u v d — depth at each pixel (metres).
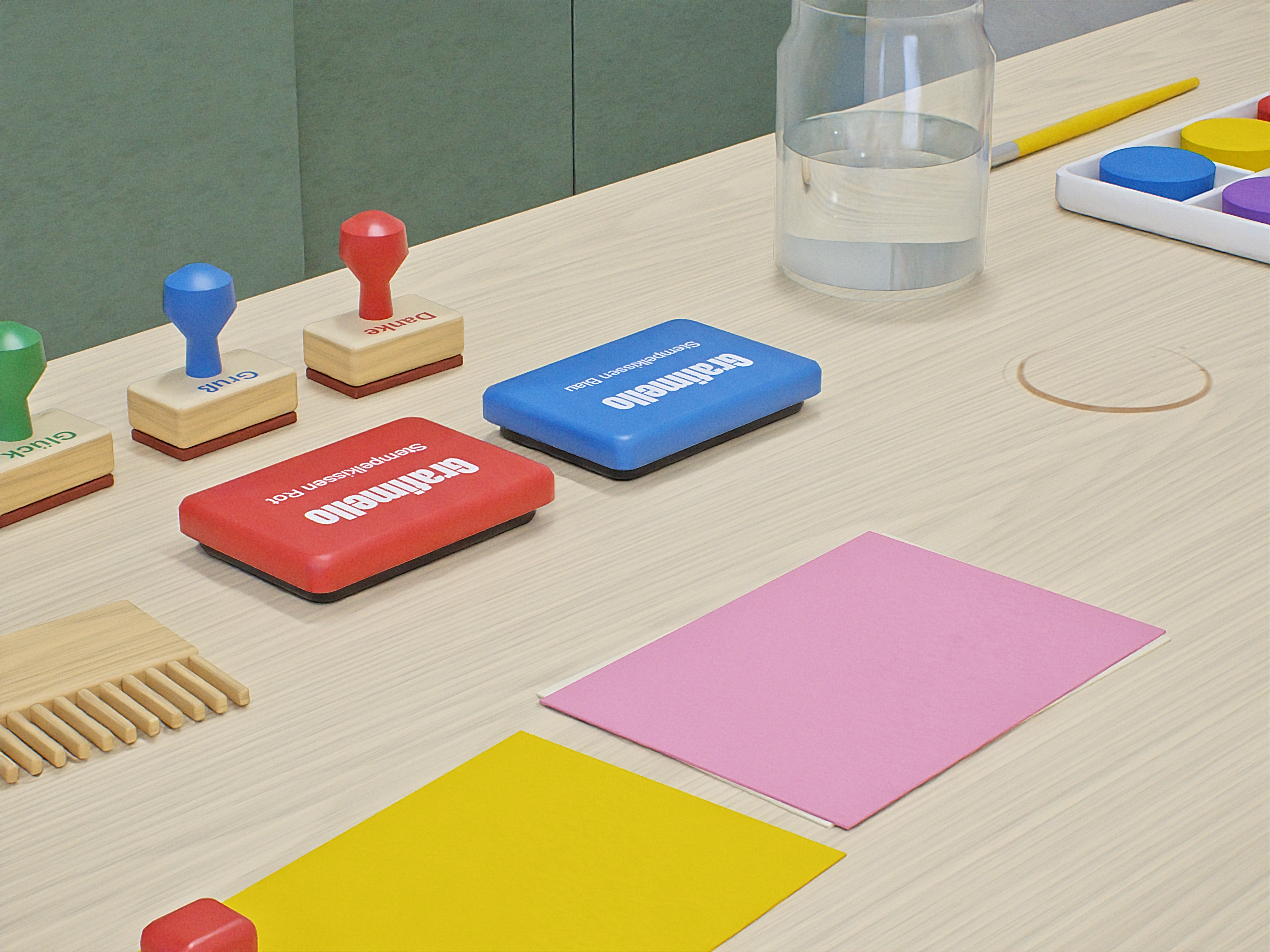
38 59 2.505
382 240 1.033
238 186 2.697
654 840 0.760
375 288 1.045
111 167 2.590
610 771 0.793
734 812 0.773
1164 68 1.410
